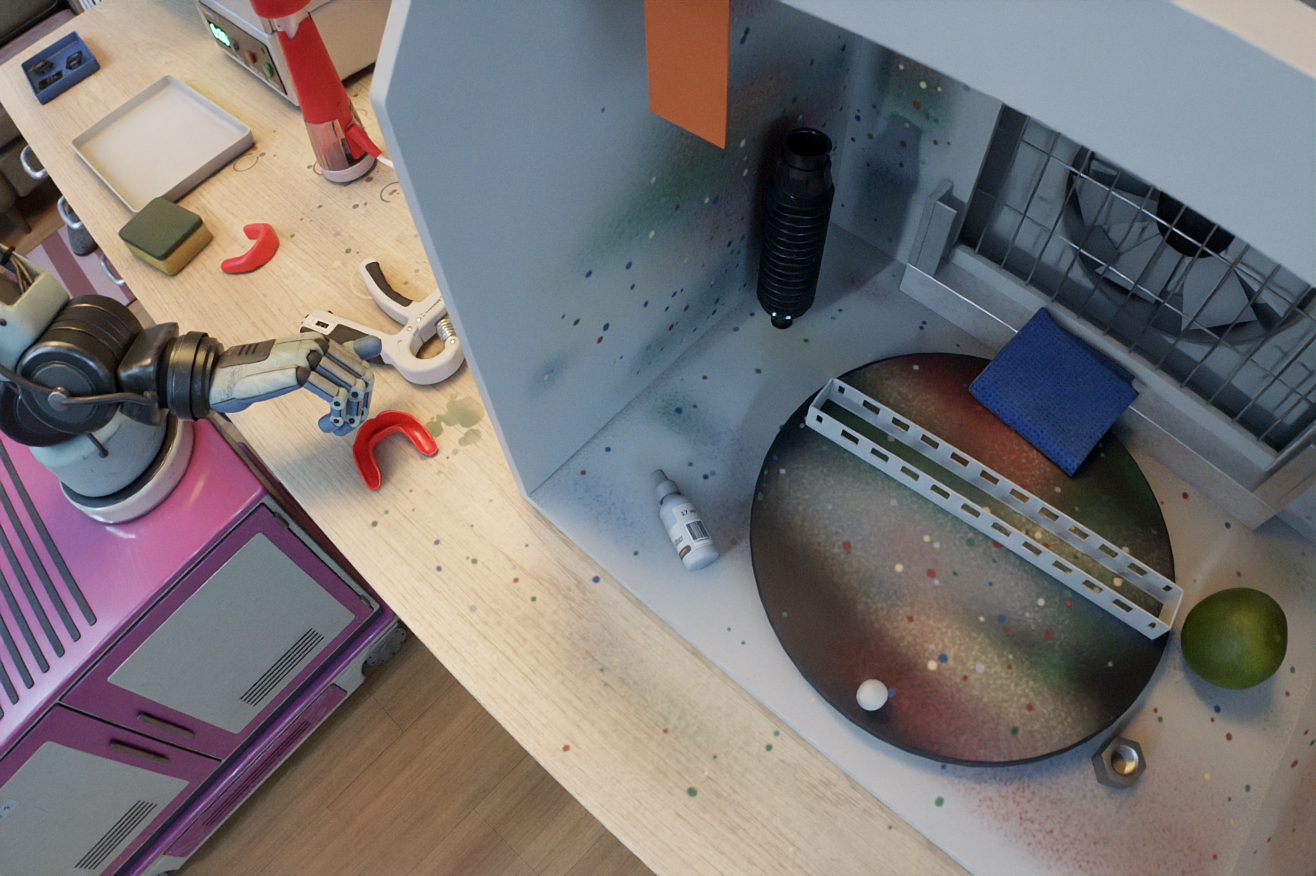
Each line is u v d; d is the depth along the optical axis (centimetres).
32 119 92.9
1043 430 53.8
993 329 61.1
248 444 163.7
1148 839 42.6
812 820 46.0
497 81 31.6
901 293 66.0
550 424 53.3
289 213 76.3
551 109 35.2
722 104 27.6
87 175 83.6
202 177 79.7
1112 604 47.1
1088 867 42.1
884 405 56.9
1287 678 47.0
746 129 49.6
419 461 60.3
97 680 79.1
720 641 51.1
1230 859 41.2
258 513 88.3
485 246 37.6
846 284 66.6
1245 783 43.7
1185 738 45.7
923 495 52.9
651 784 47.6
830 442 55.5
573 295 46.2
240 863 119.0
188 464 88.6
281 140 83.3
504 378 45.8
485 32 29.4
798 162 48.5
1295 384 52.5
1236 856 41.3
